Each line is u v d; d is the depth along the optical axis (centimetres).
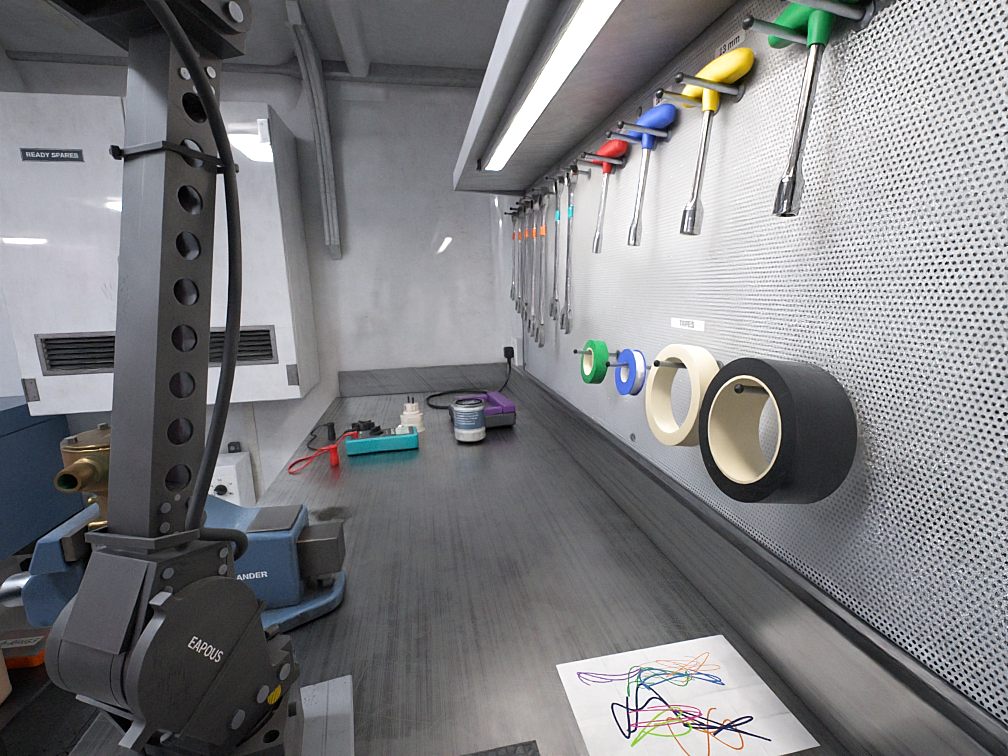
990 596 26.8
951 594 28.8
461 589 58.6
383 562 64.8
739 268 48.2
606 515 76.3
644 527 70.3
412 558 65.6
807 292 38.0
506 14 54.0
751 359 36.2
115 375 27.3
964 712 30.3
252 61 140.0
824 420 32.1
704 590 55.7
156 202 26.7
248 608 29.7
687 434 45.8
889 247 31.2
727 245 49.8
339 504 82.8
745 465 39.5
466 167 106.4
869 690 35.0
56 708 151.1
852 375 36.7
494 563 63.9
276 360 134.3
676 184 58.6
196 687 26.5
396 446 109.4
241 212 126.3
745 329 45.5
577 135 85.9
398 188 159.5
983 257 26.1
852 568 35.5
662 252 59.8
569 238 82.7
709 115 45.5
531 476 92.8
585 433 93.5
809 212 39.3
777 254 40.9
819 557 38.5
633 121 69.2
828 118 35.1
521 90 61.7
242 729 30.5
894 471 31.9
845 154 33.9
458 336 172.2
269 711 32.8
